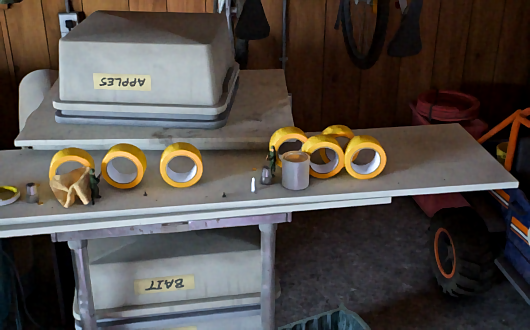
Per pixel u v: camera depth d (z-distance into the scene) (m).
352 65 3.821
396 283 3.136
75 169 1.739
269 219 1.782
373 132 2.130
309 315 2.933
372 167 1.858
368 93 3.909
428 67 3.898
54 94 2.281
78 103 2.026
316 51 3.753
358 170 1.855
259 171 1.893
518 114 2.689
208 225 1.761
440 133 2.122
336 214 3.687
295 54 3.741
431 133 2.122
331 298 3.037
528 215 2.576
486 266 2.857
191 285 1.972
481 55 3.918
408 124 4.036
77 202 1.741
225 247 1.982
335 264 3.270
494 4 3.798
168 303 1.970
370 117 3.977
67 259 3.171
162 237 2.031
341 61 3.801
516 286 2.605
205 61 1.966
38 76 2.683
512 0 3.804
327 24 3.696
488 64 3.950
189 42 1.973
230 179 1.851
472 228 2.889
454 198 3.606
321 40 3.730
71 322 2.900
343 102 3.910
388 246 3.408
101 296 1.938
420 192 1.809
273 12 3.622
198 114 2.004
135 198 1.758
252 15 2.633
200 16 2.236
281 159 1.896
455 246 2.874
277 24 3.653
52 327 2.873
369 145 1.807
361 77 3.860
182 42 1.972
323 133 1.900
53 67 3.568
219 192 1.786
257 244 1.996
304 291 3.082
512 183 1.837
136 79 2.002
